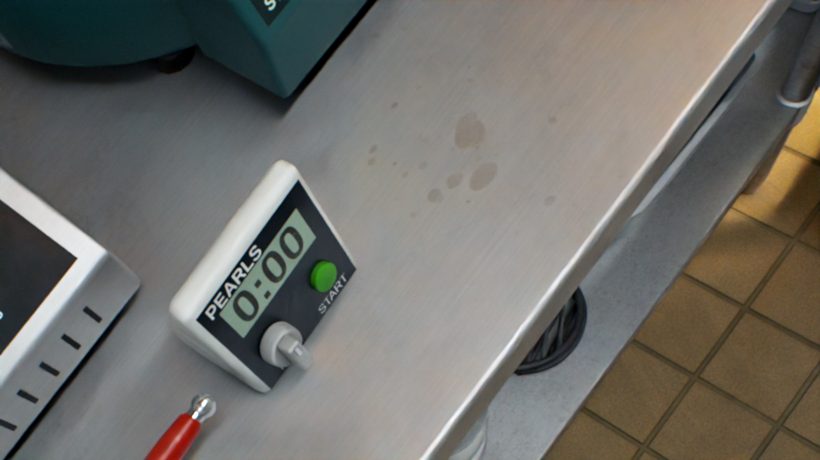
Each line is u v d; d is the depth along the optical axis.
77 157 0.507
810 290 1.275
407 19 0.480
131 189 0.491
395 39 0.478
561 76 0.447
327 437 0.420
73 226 0.412
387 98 0.468
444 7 0.477
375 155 0.460
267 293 0.384
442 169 0.448
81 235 0.413
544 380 1.083
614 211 0.420
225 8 0.407
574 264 0.417
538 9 0.462
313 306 0.418
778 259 1.302
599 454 1.279
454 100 0.458
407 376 0.420
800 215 1.311
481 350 0.414
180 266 0.468
